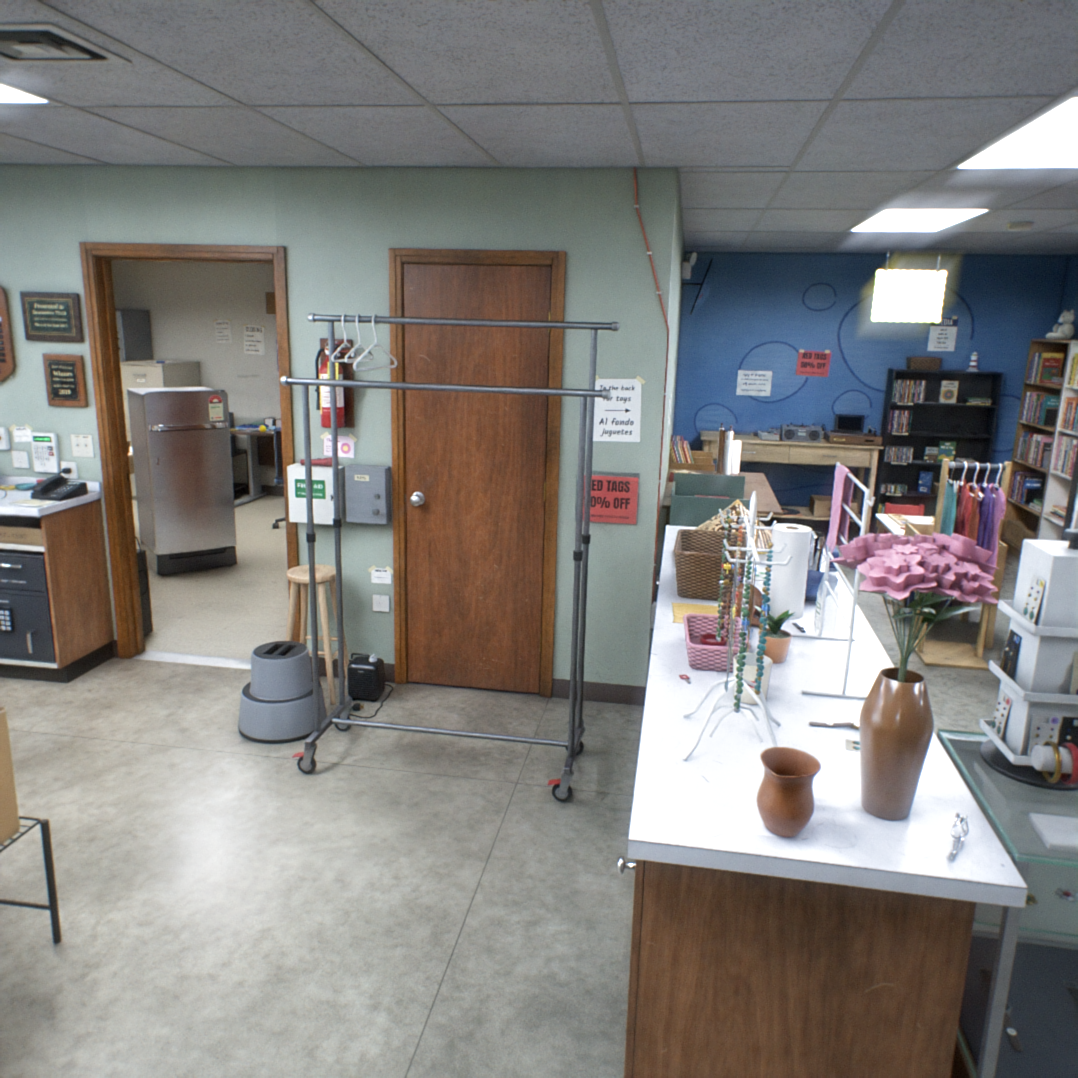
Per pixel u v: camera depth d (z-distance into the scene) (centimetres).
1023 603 179.0
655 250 376.2
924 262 748.9
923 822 161.9
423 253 390.9
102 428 436.3
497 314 393.5
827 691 218.9
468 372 401.7
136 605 465.6
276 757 366.1
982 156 335.0
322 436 420.0
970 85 237.5
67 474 445.9
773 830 155.4
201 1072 214.7
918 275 595.3
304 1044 223.3
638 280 380.2
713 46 209.0
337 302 404.1
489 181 380.9
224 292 855.8
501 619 427.0
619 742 387.0
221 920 267.6
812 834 156.9
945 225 552.7
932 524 553.3
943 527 483.8
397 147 341.9
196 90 264.9
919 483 784.1
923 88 241.3
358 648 443.2
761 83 239.5
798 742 191.5
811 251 747.6
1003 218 509.5
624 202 373.8
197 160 386.2
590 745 383.5
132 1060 217.7
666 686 219.0
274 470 890.2
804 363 783.1
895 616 153.4
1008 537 747.0
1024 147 317.7
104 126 321.8
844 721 202.4
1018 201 443.4
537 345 393.7
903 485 783.1
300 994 239.5
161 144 352.2
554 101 264.7
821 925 163.7
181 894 279.1
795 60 218.4
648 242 375.9
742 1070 173.7
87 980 243.0
